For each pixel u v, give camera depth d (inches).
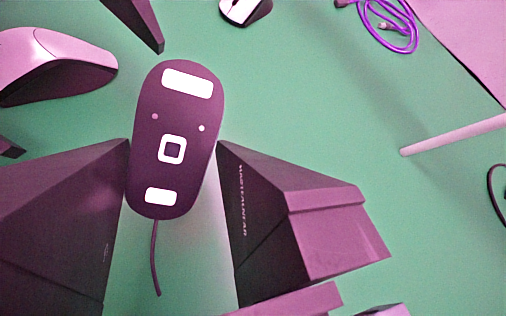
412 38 15.08
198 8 10.20
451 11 15.43
